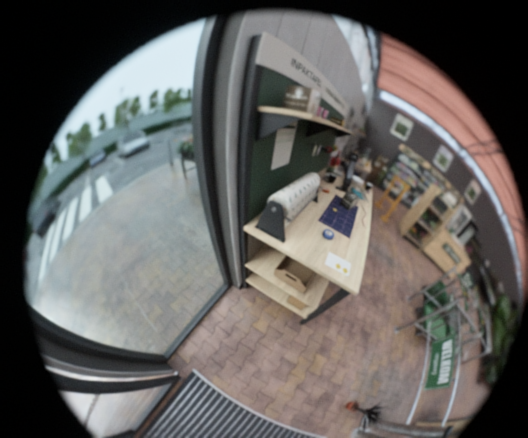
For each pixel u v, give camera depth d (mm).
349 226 1014
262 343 1277
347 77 634
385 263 2163
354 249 879
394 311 1649
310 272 1224
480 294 2645
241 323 1357
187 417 699
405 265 2252
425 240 2534
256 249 1369
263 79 269
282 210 682
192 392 875
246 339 1276
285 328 1393
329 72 459
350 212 1141
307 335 1376
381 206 3460
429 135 2038
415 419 611
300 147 847
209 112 354
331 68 426
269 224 792
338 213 1089
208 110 344
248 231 848
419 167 3144
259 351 1229
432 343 786
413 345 1350
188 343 1141
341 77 586
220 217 814
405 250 2539
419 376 1053
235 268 1198
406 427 342
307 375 1140
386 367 1190
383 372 1155
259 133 458
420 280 2107
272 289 1379
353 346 1343
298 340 1337
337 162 1851
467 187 1941
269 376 1103
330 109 802
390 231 2822
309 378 1123
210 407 828
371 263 2098
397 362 1219
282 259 1149
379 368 1188
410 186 3868
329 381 1112
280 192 687
